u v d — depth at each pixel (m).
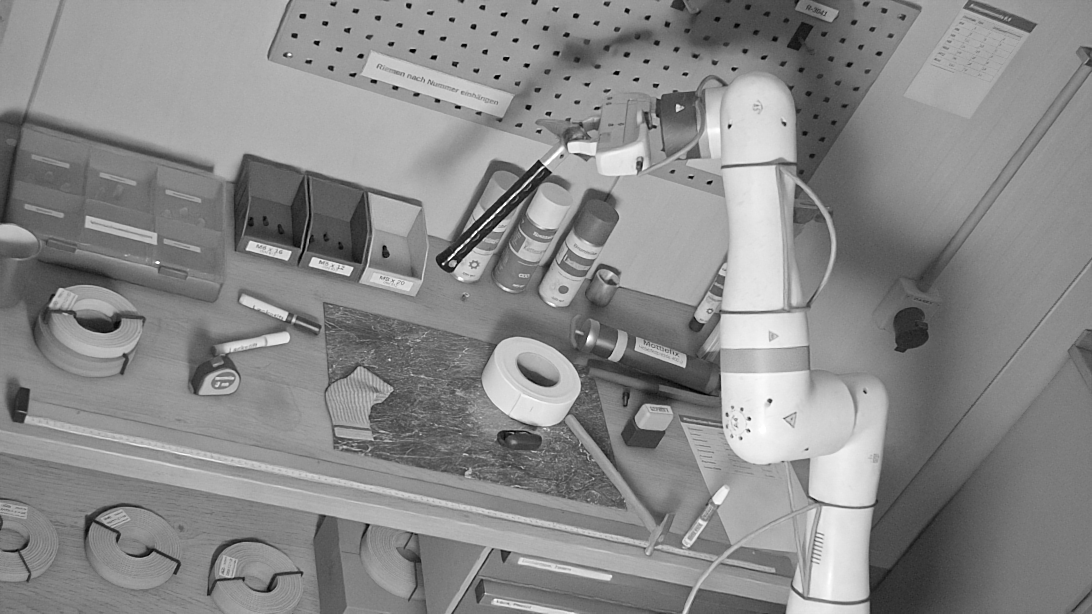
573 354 2.907
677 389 2.925
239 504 3.234
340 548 3.091
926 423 3.524
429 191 2.935
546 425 2.713
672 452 2.817
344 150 2.851
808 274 3.195
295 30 2.662
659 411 2.748
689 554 2.628
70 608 2.878
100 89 2.703
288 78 2.741
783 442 2.265
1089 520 3.273
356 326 2.698
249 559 3.085
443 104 2.796
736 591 2.664
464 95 2.788
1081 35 2.918
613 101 2.520
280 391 2.506
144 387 2.387
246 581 3.095
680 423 2.890
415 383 2.654
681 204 3.037
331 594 3.079
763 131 2.256
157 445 2.308
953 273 3.249
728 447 2.897
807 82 2.876
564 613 2.660
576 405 2.794
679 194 3.021
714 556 2.651
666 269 3.135
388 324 2.739
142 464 2.288
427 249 2.825
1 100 2.689
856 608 2.431
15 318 2.379
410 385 2.645
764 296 2.257
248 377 2.499
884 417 2.404
